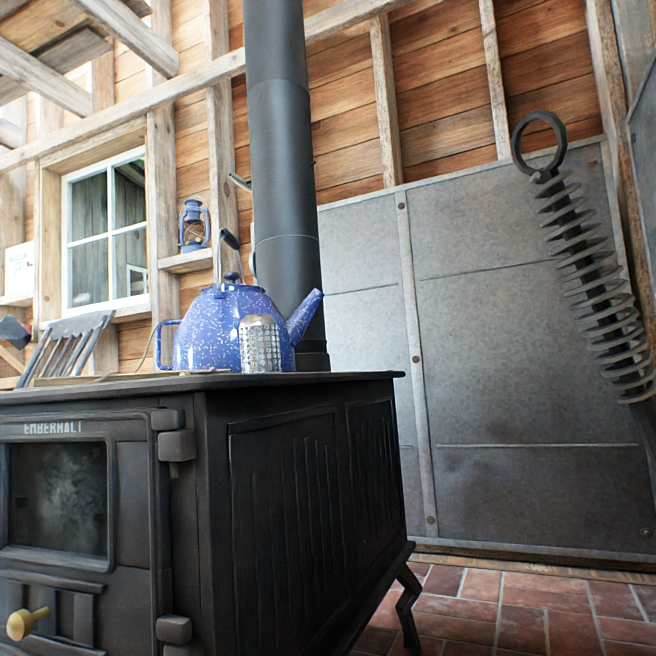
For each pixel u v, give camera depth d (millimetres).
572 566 1308
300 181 995
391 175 1639
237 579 431
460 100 1707
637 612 1036
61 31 1970
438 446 1464
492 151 1641
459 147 1693
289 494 545
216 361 695
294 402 582
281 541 517
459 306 1474
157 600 405
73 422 471
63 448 681
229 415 454
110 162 2465
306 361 935
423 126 1759
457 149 1696
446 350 1481
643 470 1232
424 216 1547
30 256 2545
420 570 1342
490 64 1521
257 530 471
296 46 1044
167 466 429
